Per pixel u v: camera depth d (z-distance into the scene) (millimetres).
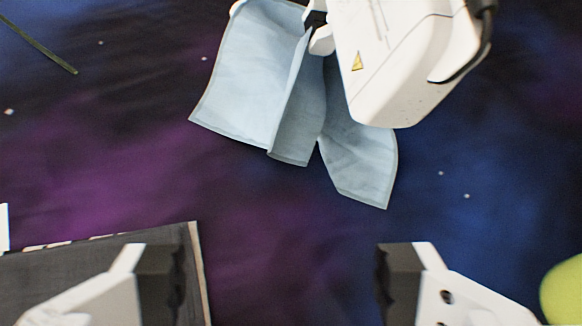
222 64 402
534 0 483
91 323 95
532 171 393
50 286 315
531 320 94
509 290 347
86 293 102
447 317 109
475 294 103
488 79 433
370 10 233
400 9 209
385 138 376
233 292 331
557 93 432
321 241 352
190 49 422
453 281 109
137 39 423
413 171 384
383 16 226
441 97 229
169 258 119
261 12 415
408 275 114
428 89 220
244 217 356
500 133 407
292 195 367
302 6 419
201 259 337
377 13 231
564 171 395
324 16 318
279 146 349
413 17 201
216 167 373
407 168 385
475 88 427
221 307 326
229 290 332
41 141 371
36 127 377
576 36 465
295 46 413
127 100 394
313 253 348
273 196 366
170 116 390
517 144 404
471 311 97
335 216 362
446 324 110
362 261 348
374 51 228
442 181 382
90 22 427
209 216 355
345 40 254
